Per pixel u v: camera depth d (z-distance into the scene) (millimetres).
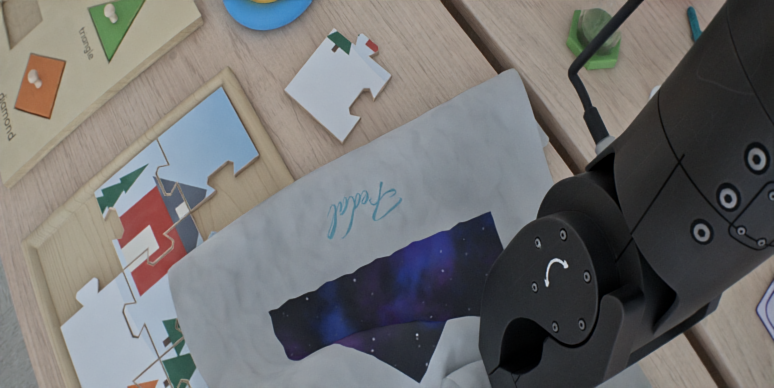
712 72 141
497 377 270
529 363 256
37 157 393
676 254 164
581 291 194
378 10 437
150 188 379
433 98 409
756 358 336
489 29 429
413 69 417
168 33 423
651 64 418
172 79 420
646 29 430
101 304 351
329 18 435
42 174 394
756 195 134
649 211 168
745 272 158
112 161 386
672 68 417
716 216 147
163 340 343
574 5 438
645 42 425
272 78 417
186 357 339
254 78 418
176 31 423
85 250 368
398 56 422
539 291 218
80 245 370
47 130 396
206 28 435
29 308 358
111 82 409
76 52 421
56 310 353
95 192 379
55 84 410
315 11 438
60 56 420
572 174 387
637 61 419
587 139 396
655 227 167
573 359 202
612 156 216
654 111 170
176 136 393
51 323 345
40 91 408
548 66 417
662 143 162
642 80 413
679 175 155
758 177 131
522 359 265
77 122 404
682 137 153
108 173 384
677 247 163
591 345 192
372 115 405
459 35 428
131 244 365
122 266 360
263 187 383
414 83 413
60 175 394
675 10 437
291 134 401
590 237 192
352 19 434
